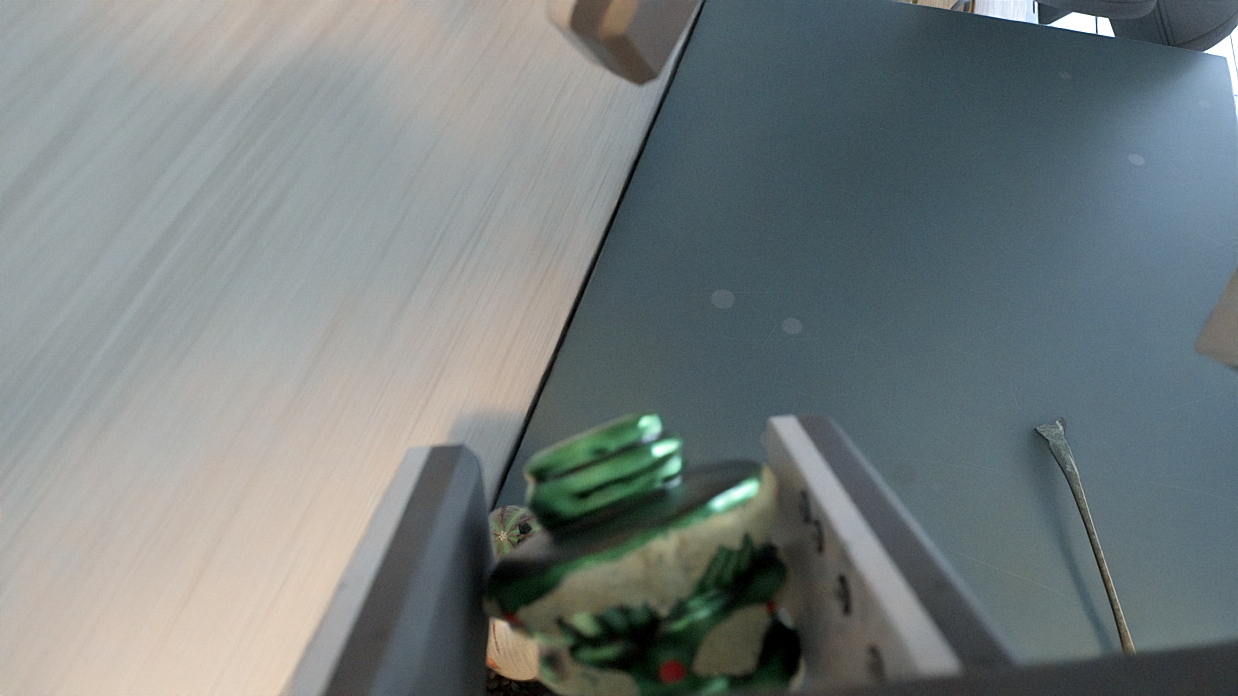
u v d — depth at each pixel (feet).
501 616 0.302
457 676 0.261
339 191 0.747
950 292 1.587
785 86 1.932
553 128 1.270
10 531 0.486
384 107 0.788
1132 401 1.443
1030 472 1.375
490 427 1.310
